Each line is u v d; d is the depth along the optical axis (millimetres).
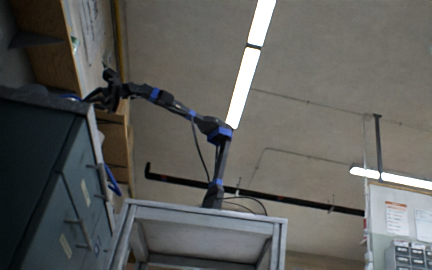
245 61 3531
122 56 3523
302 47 3465
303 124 4373
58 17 1690
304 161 5003
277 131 4503
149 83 3940
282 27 3297
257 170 5242
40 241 822
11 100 906
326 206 5628
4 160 837
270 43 3444
